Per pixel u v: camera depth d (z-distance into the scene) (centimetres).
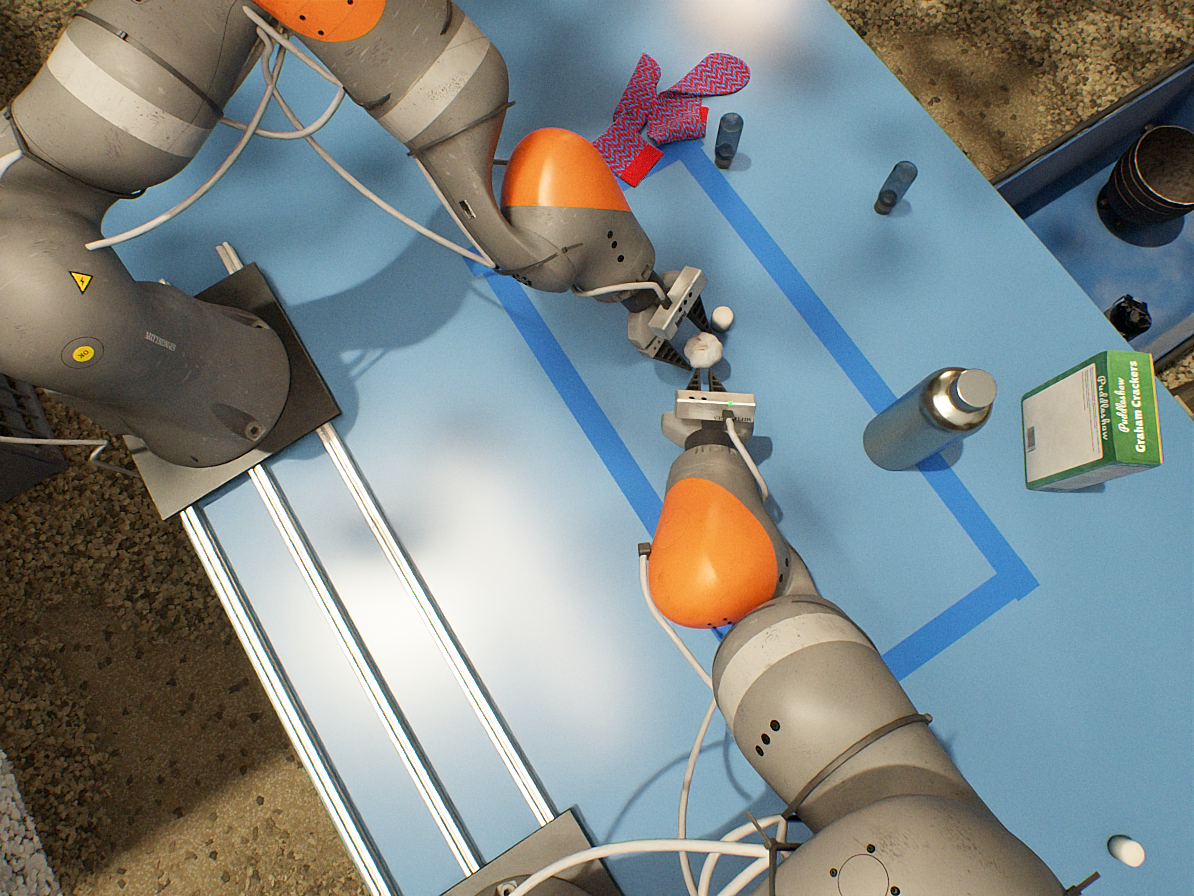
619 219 82.9
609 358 109.6
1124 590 99.8
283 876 175.9
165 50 62.3
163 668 188.1
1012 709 96.5
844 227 113.8
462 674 97.8
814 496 104.0
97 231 73.5
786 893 41.5
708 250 113.4
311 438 107.8
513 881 89.8
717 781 95.4
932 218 113.8
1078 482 95.7
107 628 191.0
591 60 122.3
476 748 97.1
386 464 106.6
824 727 52.9
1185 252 179.6
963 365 108.0
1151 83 158.3
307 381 107.1
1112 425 85.1
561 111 120.0
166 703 186.0
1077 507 102.7
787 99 119.6
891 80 120.0
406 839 94.6
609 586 101.7
